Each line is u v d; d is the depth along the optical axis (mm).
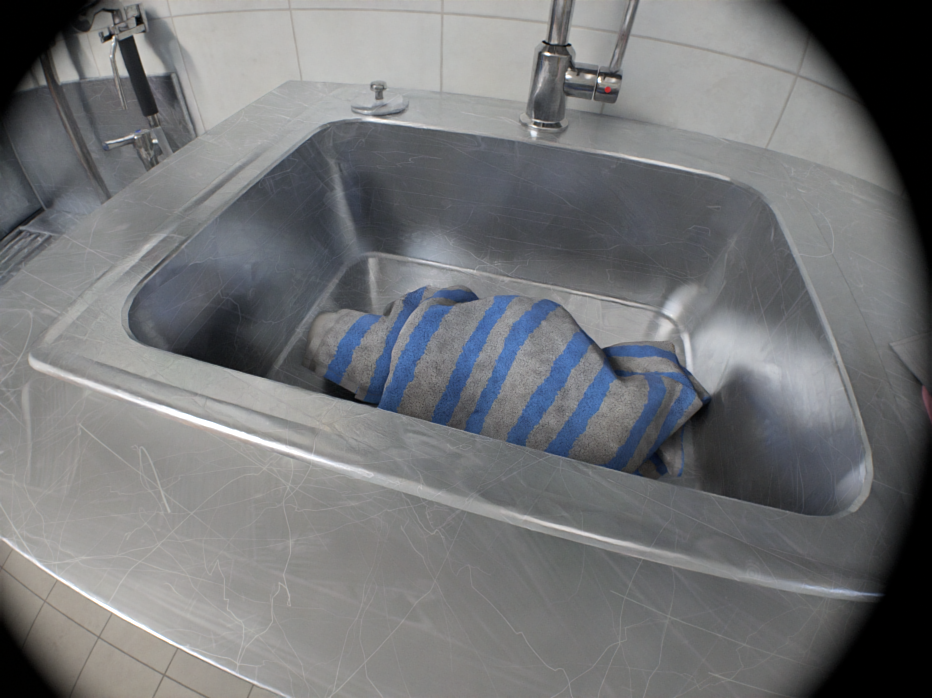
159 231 323
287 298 464
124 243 321
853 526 180
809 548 175
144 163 679
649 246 474
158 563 173
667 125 482
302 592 169
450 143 459
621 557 178
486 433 378
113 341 251
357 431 214
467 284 551
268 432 211
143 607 161
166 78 597
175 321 324
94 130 707
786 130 438
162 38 561
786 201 374
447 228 533
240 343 404
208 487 196
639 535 180
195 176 389
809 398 268
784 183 397
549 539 183
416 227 545
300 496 195
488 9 447
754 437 319
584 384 353
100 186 752
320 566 175
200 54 570
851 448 219
